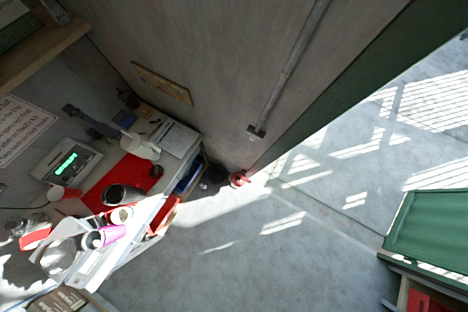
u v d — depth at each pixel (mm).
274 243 1537
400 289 1322
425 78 2245
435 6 155
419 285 1315
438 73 2280
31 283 1029
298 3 208
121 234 673
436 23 164
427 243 1277
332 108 321
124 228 700
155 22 371
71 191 721
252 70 344
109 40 564
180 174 967
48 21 455
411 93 2155
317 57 253
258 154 780
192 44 370
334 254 1515
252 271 1459
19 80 400
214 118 678
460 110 2079
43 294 1183
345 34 210
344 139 1914
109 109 885
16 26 406
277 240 1546
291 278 1447
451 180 1772
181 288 1409
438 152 1879
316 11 191
